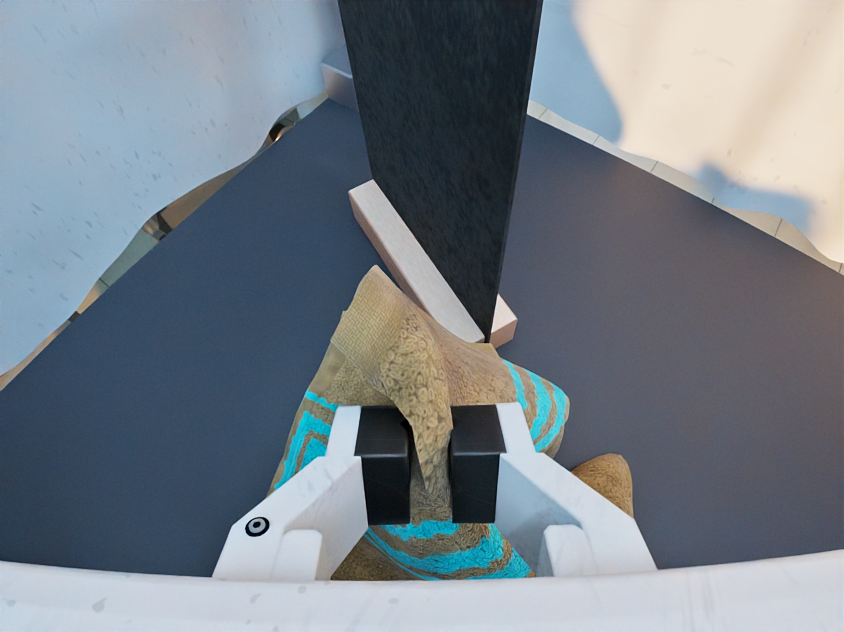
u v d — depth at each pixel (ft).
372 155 0.995
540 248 1.080
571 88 1.180
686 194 1.126
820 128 0.861
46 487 0.897
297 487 0.253
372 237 1.067
